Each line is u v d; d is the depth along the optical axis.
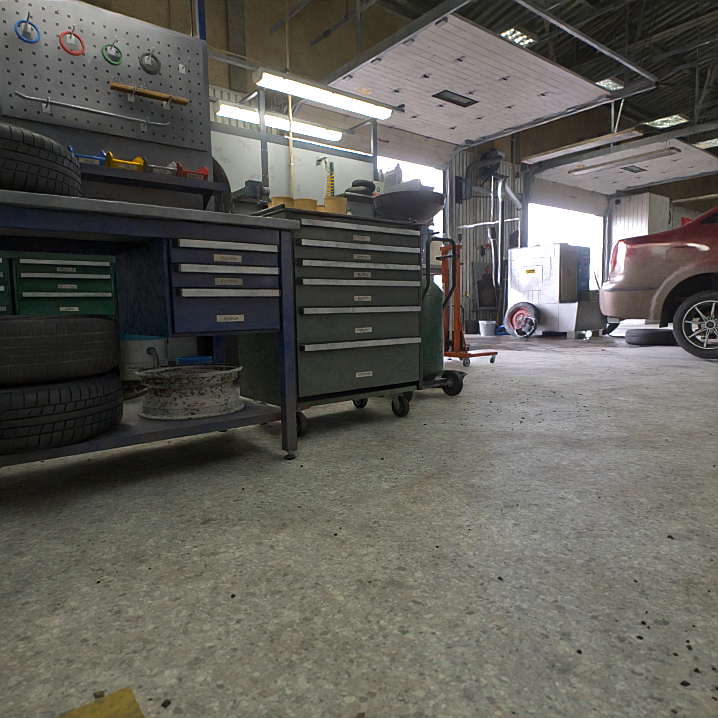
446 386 3.019
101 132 1.887
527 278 8.242
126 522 1.277
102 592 0.959
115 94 1.906
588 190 12.376
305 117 7.155
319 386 2.058
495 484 1.498
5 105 1.706
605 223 12.918
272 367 2.093
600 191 12.334
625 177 11.394
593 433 2.067
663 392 2.981
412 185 4.694
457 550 1.097
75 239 1.823
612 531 1.174
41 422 1.309
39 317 1.321
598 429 2.131
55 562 1.078
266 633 0.827
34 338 1.291
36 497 1.464
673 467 1.621
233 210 4.048
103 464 1.771
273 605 0.906
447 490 1.457
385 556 1.076
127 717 0.661
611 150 9.374
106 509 1.364
